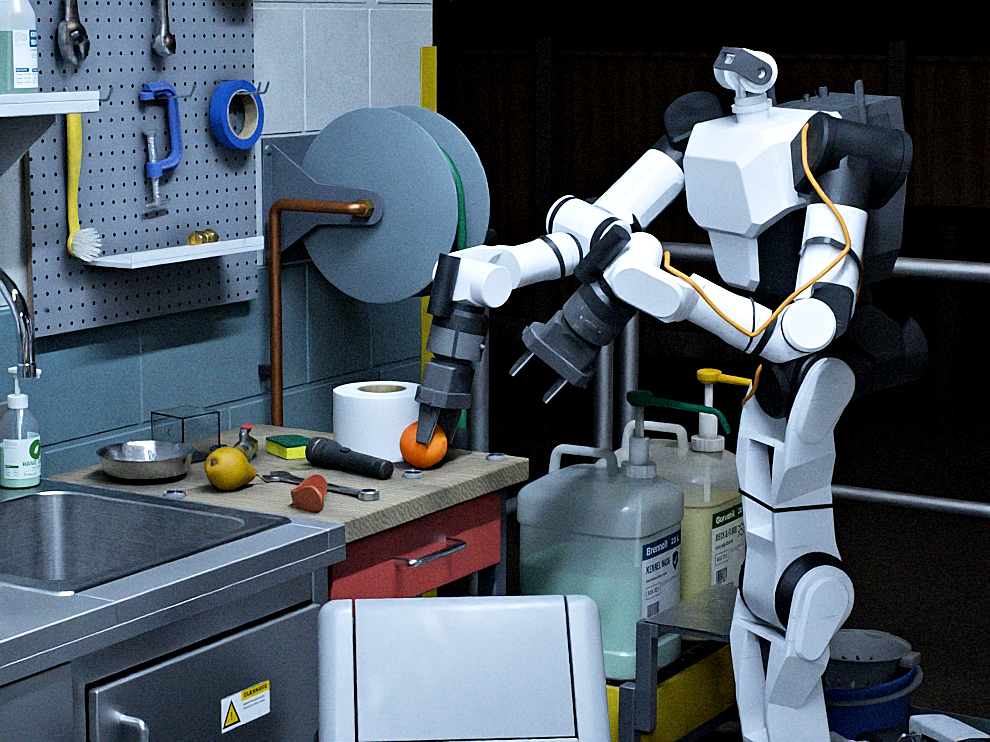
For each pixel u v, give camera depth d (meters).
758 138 3.247
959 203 12.388
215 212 3.534
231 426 3.660
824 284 3.107
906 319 3.505
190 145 3.464
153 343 3.467
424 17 4.056
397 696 2.554
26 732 2.401
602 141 13.554
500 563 3.441
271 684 2.794
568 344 3.172
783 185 3.240
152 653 2.609
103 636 2.486
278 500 3.115
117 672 2.557
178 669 2.626
